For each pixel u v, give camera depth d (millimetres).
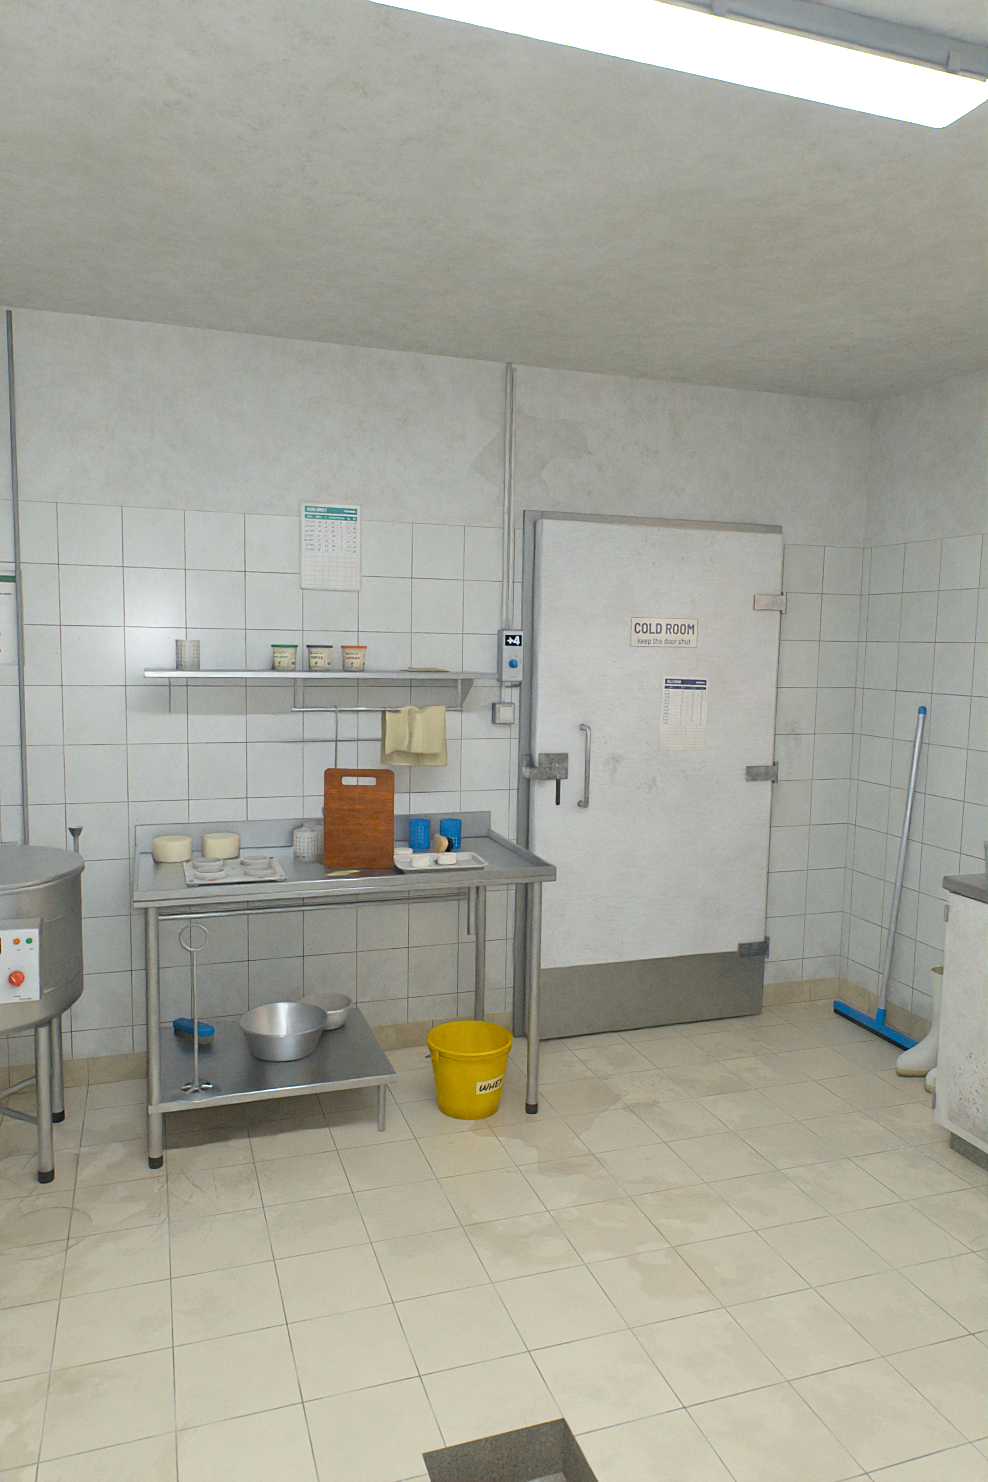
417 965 3859
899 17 1649
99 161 2197
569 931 3943
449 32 1709
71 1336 2257
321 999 3661
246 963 3646
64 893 2880
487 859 3471
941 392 3876
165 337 3334
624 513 3933
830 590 4277
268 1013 3453
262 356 3439
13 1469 1898
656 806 4008
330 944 3739
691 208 2377
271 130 2048
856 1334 2309
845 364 3658
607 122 1993
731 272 2778
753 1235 2688
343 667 3517
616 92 1884
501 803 3898
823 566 4253
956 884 3027
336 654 3630
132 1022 3539
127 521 3358
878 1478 1912
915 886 4052
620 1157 3081
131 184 2305
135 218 2492
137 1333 2270
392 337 3426
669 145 2080
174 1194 2835
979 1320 2366
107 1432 1988
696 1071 3713
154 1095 2945
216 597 3475
